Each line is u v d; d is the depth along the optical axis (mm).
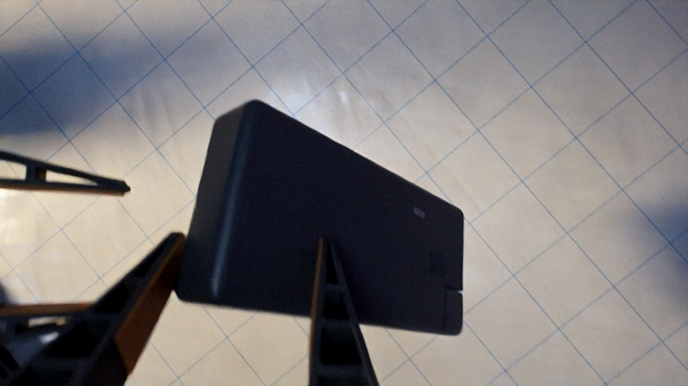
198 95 342
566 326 322
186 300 132
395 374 330
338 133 335
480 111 327
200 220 137
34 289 350
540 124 324
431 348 328
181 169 343
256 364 337
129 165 346
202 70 342
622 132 320
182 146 343
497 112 327
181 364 341
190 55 343
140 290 117
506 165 326
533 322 323
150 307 120
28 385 95
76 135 349
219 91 341
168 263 131
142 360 343
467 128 328
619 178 320
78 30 349
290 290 138
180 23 344
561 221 323
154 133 344
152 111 345
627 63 321
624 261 319
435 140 329
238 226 128
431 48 330
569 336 322
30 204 351
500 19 327
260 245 132
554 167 323
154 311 123
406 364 329
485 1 328
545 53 325
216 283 121
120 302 120
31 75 352
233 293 123
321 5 336
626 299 319
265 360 337
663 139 318
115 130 347
